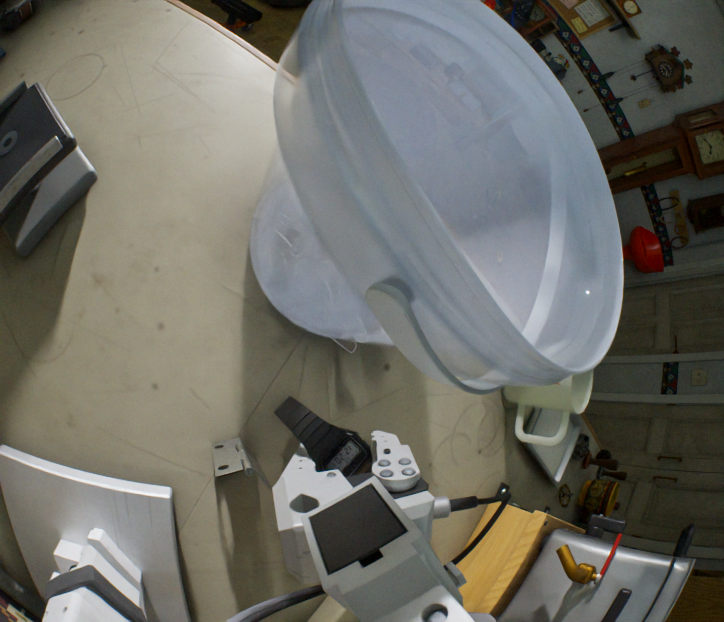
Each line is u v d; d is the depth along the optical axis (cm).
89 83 14.2
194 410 18.7
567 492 46.6
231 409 20.0
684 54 54.0
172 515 15.5
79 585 5.9
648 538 80.9
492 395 33.9
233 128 21.4
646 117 111.5
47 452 12.1
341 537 7.3
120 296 16.7
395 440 18.4
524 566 23.3
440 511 11.6
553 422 41.4
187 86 19.2
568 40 107.0
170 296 18.6
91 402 14.8
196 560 16.5
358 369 25.4
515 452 36.1
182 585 14.7
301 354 23.1
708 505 59.2
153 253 18.1
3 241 11.1
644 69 86.3
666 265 168.0
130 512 13.7
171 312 18.5
